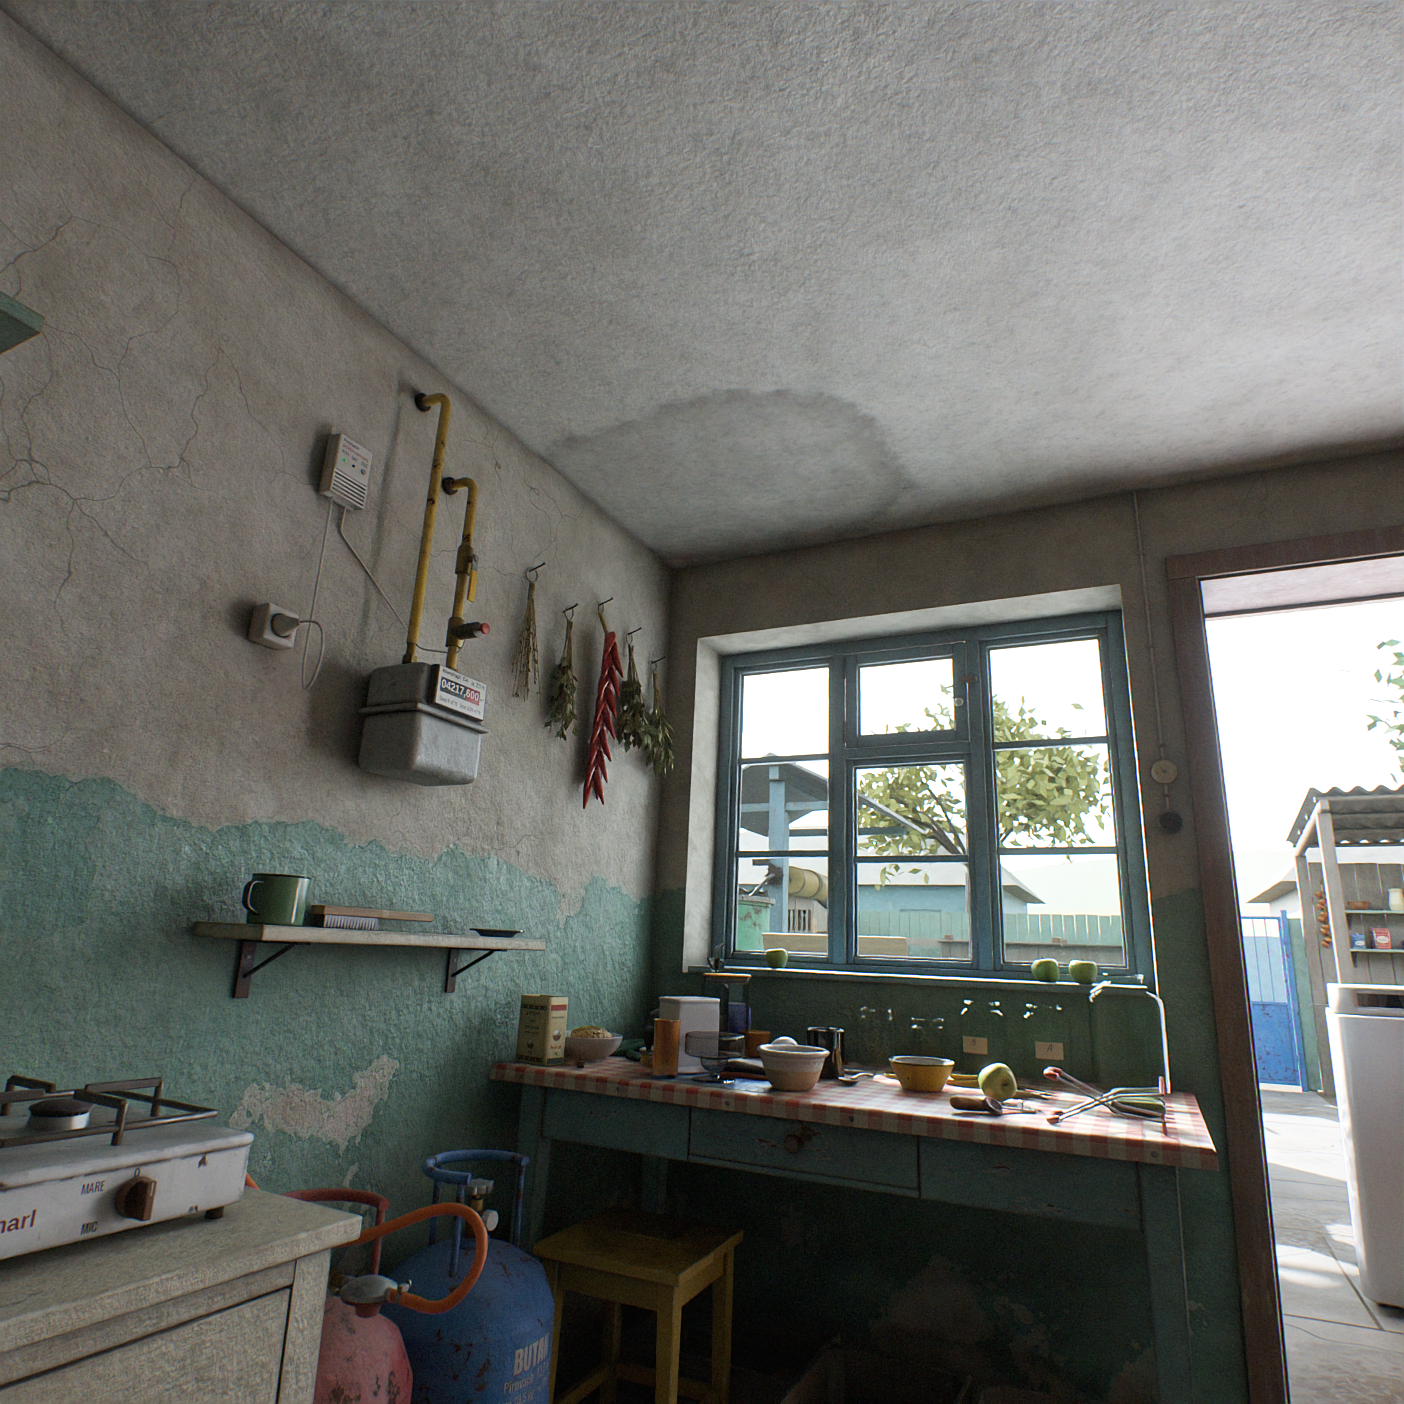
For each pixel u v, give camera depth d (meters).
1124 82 1.191
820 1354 1.796
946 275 1.558
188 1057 1.273
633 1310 2.261
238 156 1.370
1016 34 1.136
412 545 1.783
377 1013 1.597
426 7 1.135
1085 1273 1.850
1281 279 1.521
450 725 1.624
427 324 1.743
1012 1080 1.598
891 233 1.472
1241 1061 1.816
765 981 2.339
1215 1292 1.742
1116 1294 1.816
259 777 1.422
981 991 2.095
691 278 1.594
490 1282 1.389
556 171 1.380
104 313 1.251
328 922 1.465
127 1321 0.722
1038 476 2.193
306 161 1.376
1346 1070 2.766
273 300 1.521
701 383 1.893
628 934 2.405
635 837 2.483
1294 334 1.653
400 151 1.353
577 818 2.232
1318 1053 7.433
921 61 1.179
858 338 1.731
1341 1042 2.793
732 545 2.648
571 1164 2.081
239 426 1.440
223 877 1.350
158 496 1.304
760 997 2.334
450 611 1.871
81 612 1.191
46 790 1.133
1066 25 1.121
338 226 1.504
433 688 1.574
